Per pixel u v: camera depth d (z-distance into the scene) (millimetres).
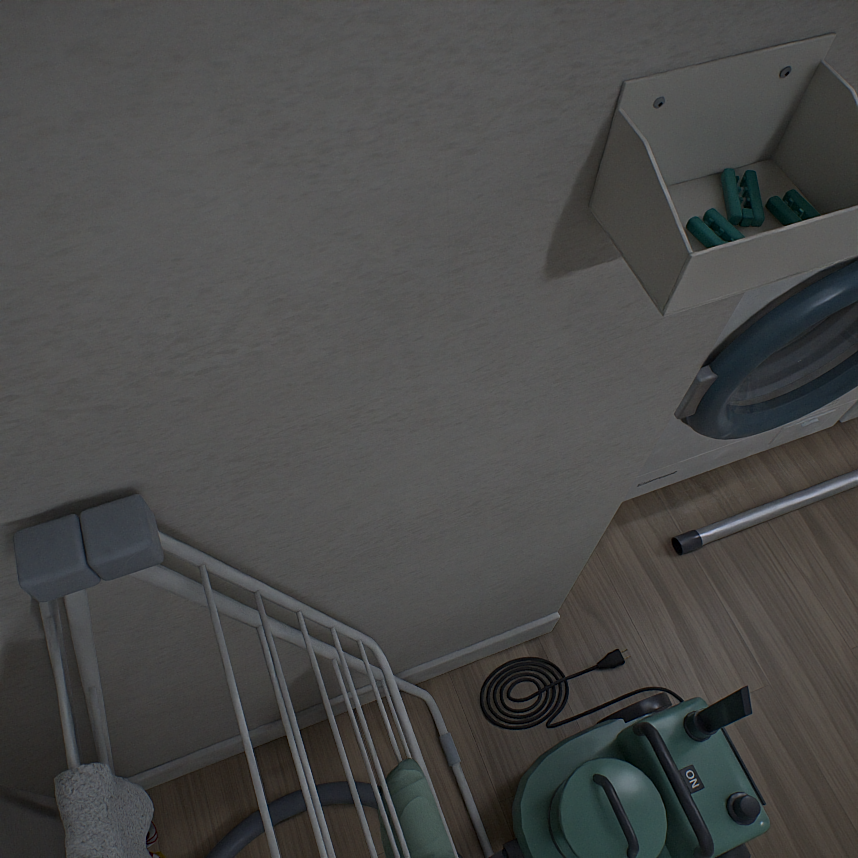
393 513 737
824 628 1459
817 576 1512
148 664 831
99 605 667
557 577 1170
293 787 1293
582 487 875
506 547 954
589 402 693
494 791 1299
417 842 803
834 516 1579
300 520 674
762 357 1088
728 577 1505
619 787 1071
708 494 1596
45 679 759
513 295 510
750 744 1350
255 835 1234
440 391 579
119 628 723
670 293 406
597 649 1426
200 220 364
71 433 459
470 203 422
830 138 436
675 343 658
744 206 458
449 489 739
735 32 390
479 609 1157
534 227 460
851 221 409
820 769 1332
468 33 334
